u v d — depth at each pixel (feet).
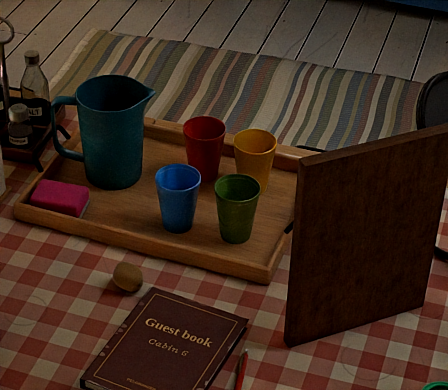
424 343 5.386
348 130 11.190
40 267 5.746
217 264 5.721
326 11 13.268
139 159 6.234
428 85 5.337
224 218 5.802
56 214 5.924
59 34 12.628
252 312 5.530
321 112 11.438
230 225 5.817
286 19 13.065
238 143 6.207
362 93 11.749
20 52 12.282
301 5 13.366
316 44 12.612
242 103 11.525
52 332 5.368
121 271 5.537
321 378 5.183
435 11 13.392
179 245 5.749
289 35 12.755
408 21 13.151
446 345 5.378
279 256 5.779
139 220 6.052
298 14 13.176
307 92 11.737
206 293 5.631
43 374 5.142
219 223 5.892
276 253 5.724
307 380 5.170
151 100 11.519
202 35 12.690
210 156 6.210
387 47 12.621
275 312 5.535
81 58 12.137
